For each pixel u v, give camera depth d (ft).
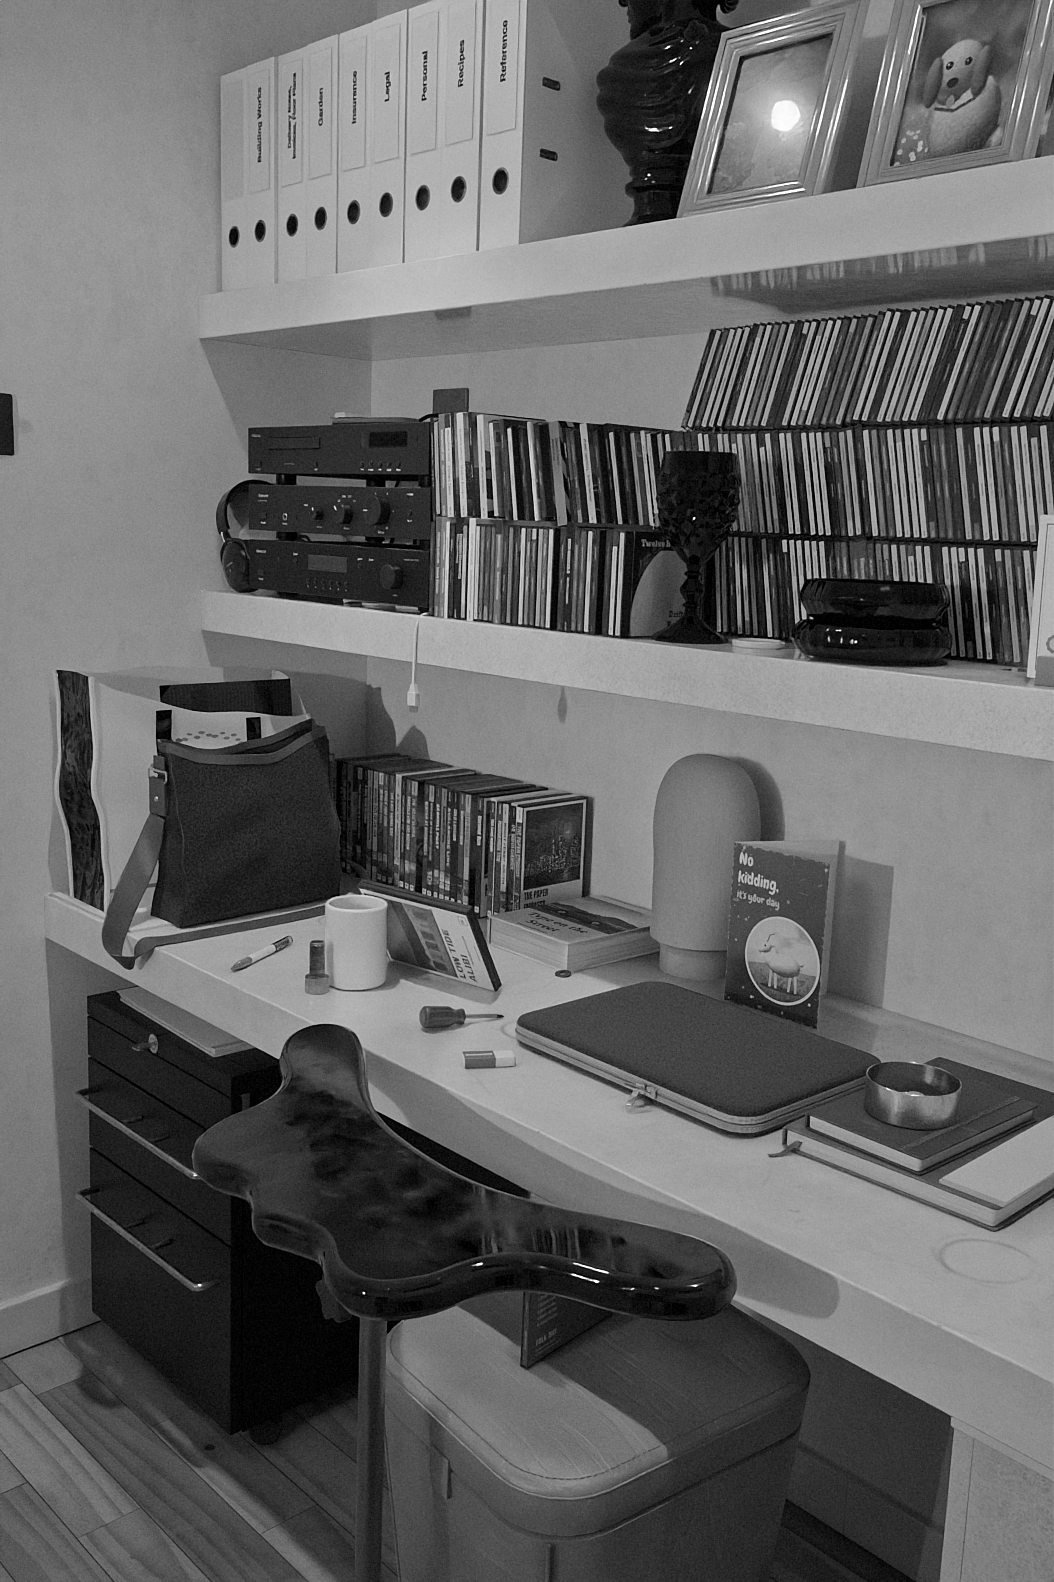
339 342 7.297
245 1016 5.983
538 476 6.067
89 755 6.903
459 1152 5.019
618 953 6.564
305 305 6.690
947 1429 6.046
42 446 6.929
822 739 6.147
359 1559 4.463
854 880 6.101
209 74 7.204
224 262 7.355
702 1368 4.831
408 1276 3.684
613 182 6.094
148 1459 6.792
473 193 5.950
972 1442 3.808
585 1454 4.372
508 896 6.990
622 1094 5.031
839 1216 4.202
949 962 5.807
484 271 5.787
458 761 7.933
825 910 5.677
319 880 7.258
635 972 6.407
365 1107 4.615
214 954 6.430
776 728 6.319
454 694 7.900
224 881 6.850
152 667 7.420
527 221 5.812
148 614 7.448
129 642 7.401
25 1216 7.538
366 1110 4.593
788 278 4.944
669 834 6.319
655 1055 5.123
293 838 7.084
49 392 6.910
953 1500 3.870
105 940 6.559
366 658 8.444
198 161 7.237
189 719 7.182
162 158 7.107
